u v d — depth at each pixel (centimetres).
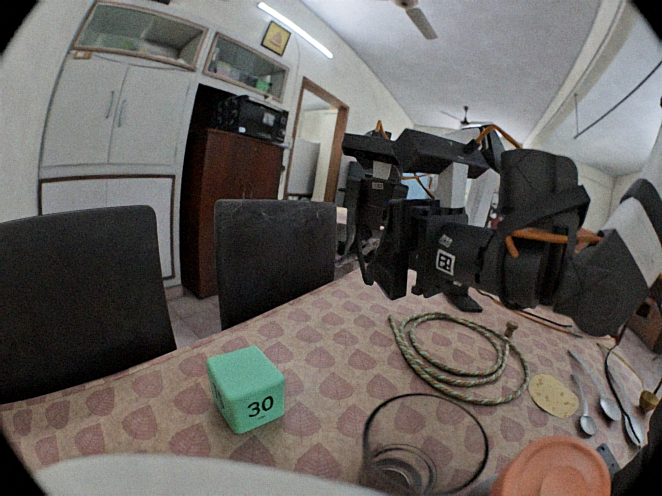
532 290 12.9
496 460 13.7
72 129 64.1
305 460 15.4
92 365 16.8
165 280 151.0
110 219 20.8
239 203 43.9
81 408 9.9
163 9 74.6
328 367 29.1
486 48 177.3
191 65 116.2
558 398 19.7
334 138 314.2
